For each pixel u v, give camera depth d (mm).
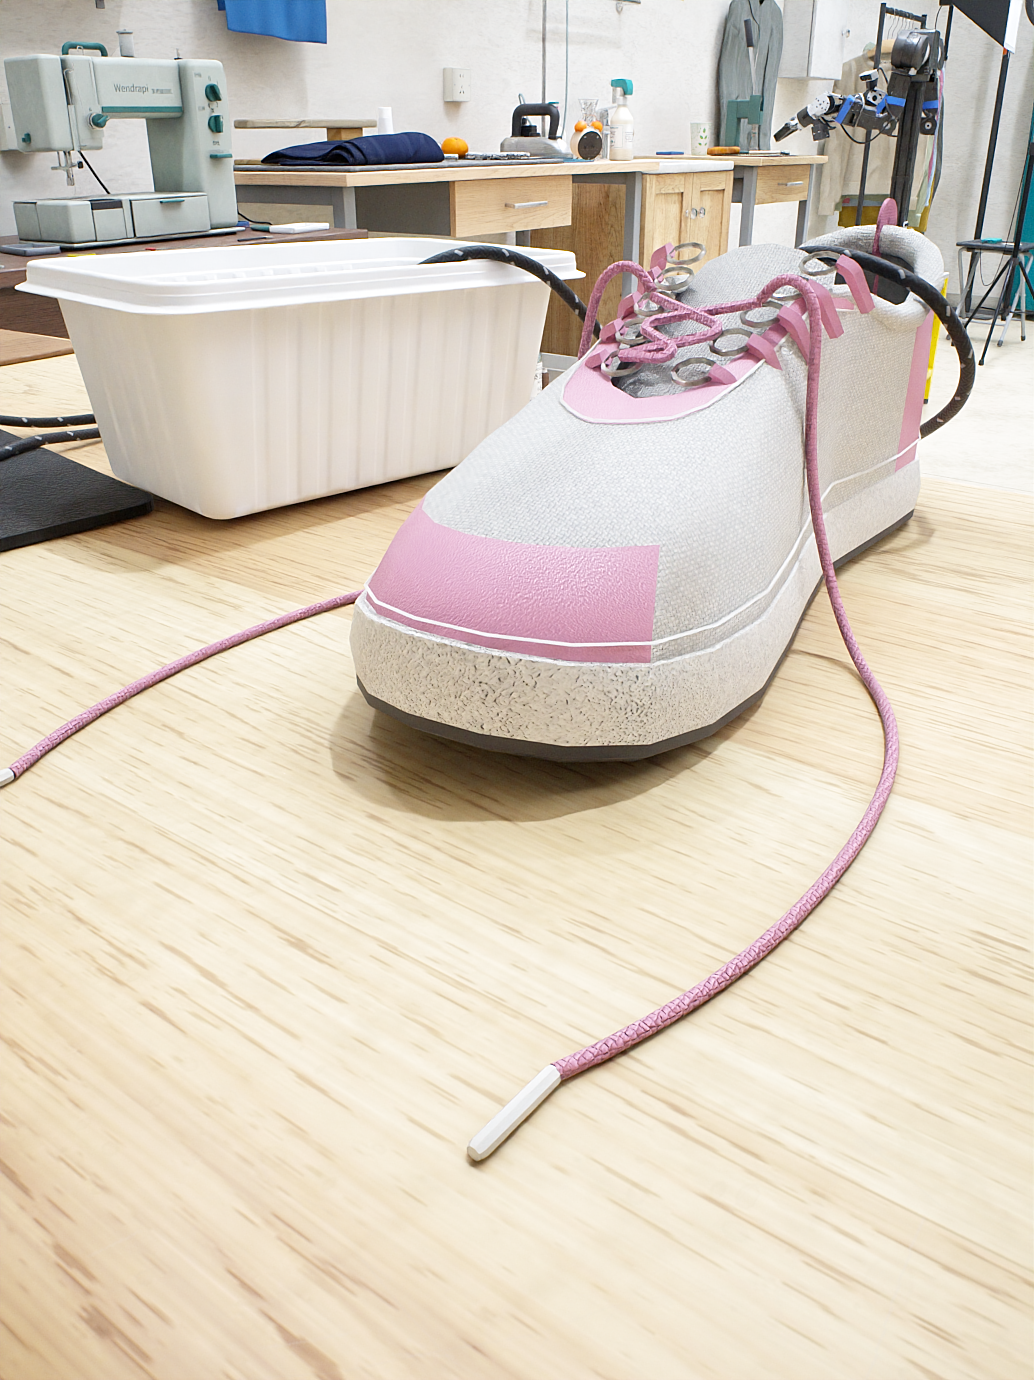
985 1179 140
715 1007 169
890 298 368
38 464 429
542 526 217
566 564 213
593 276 3444
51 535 362
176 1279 128
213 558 347
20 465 428
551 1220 136
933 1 5858
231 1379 118
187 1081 156
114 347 362
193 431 346
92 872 200
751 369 255
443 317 391
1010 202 6022
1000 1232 133
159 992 172
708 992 169
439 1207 137
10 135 2089
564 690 208
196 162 1972
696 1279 128
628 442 237
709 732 235
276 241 1967
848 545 330
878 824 213
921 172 4868
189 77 1906
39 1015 167
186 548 355
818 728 247
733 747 240
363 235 2135
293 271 446
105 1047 162
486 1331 123
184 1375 118
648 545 218
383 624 217
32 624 301
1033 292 4861
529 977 175
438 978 175
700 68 4123
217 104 1961
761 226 4900
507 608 209
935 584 325
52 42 2134
